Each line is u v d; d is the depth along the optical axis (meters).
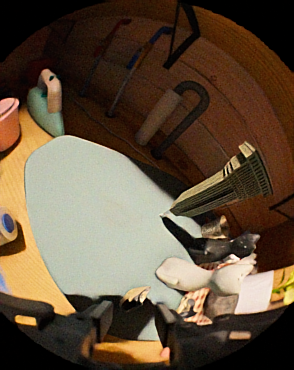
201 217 0.222
